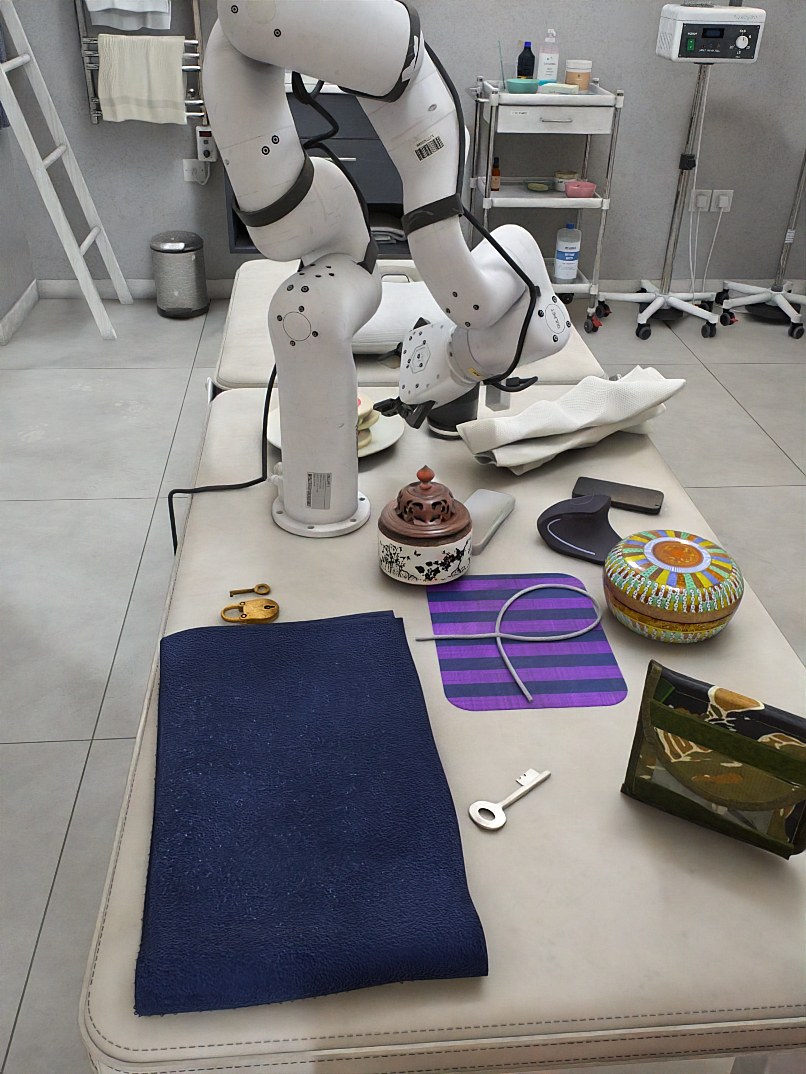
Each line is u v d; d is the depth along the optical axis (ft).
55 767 5.580
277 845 2.500
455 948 2.223
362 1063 2.237
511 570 3.734
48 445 9.041
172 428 9.424
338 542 3.872
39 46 11.064
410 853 2.481
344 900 2.360
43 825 5.218
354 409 3.755
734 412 10.113
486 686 3.142
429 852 2.483
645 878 2.523
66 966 4.516
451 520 3.516
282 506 4.036
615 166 12.334
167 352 11.118
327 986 2.179
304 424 3.687
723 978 2.314
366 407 4.553
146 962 2.181
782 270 12.324
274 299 3.476
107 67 10.941
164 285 11.913
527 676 3.191
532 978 2.293
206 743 2.798
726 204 12.611
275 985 2.160
